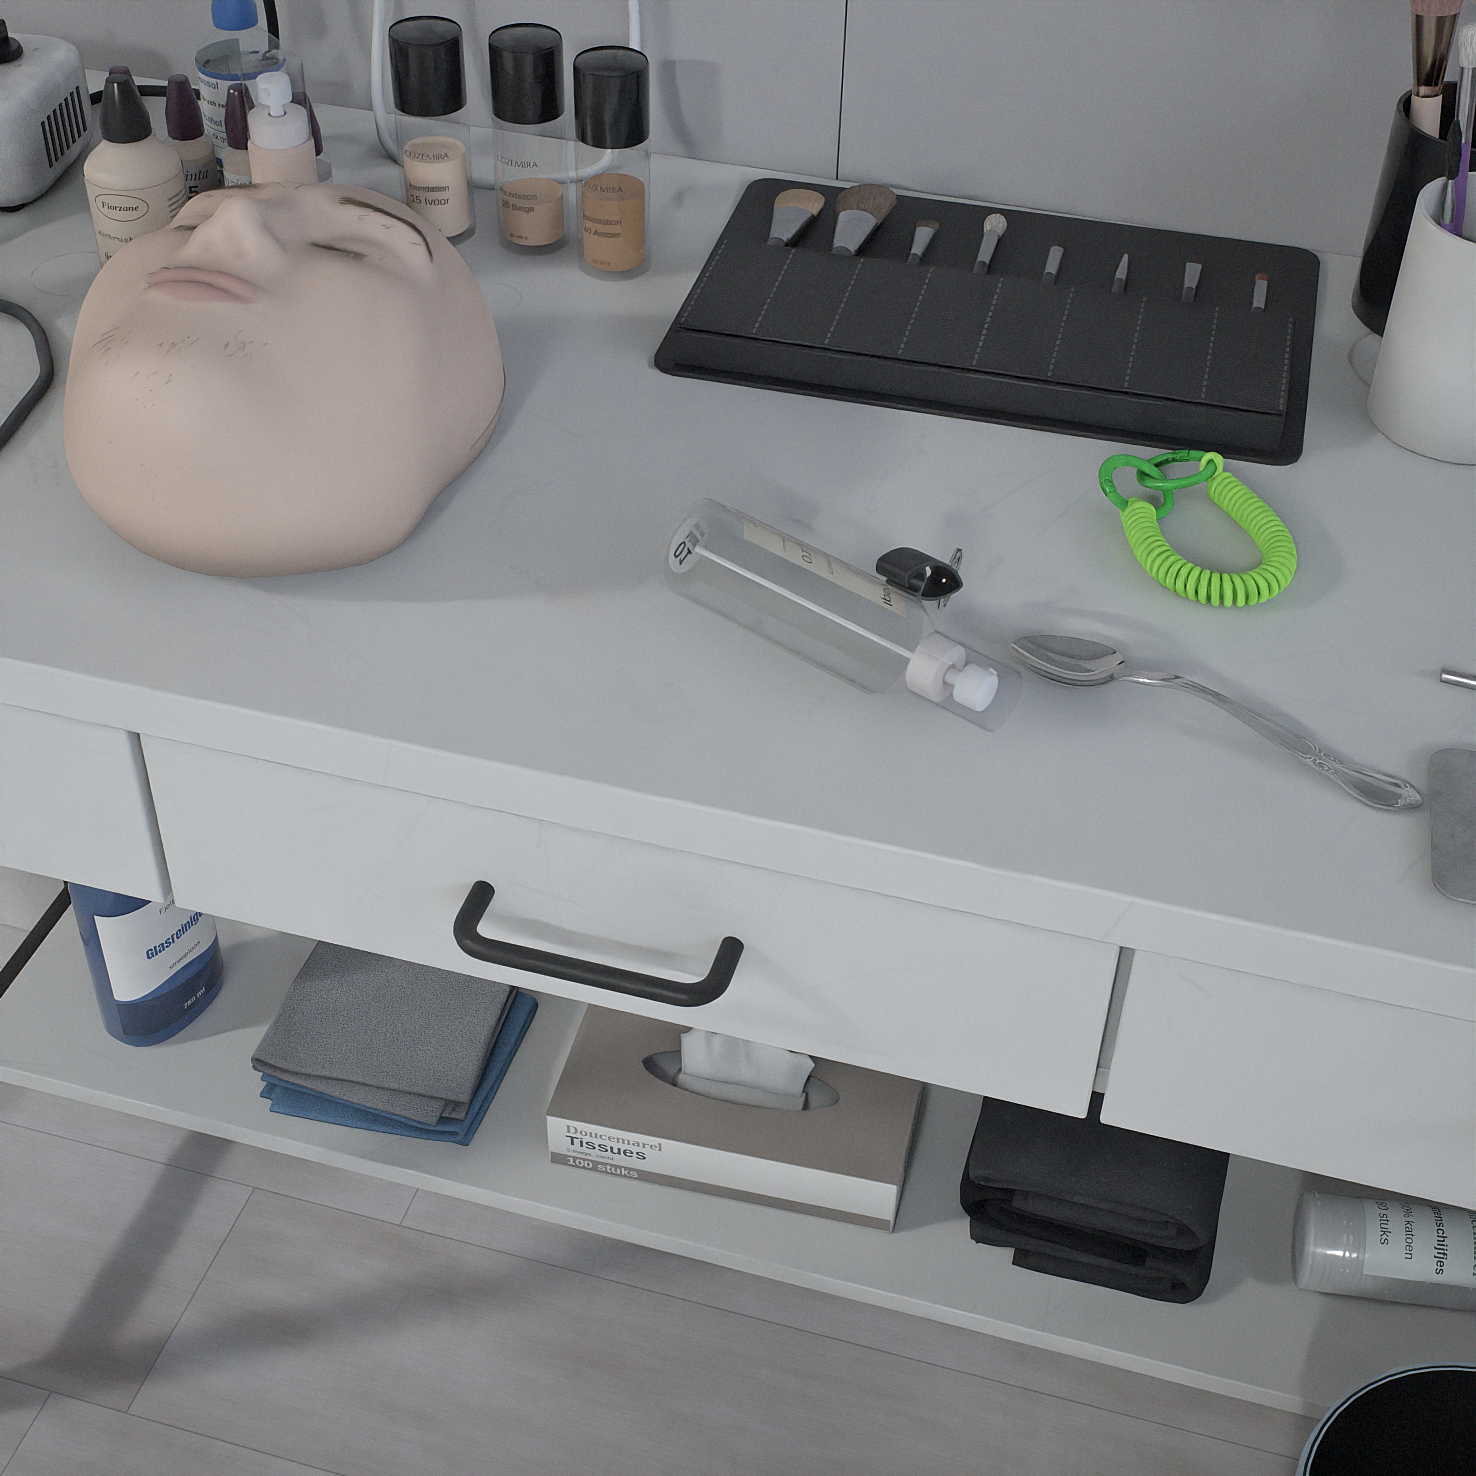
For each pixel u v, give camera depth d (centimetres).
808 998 81.1
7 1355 144.1
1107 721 78.3
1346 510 89.0
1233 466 91.4
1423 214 87.7
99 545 85.5
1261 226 108.0
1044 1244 130.7
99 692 79.5
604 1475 138.2
